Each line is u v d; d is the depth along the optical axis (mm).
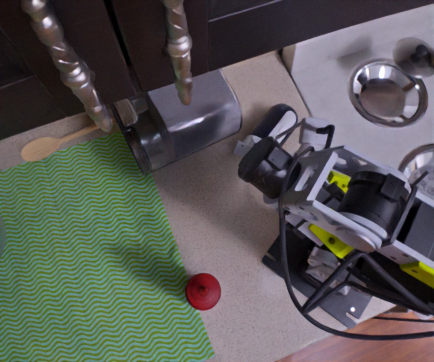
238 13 244
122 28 218
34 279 699
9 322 673
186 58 215
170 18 183
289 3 253
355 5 283
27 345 660
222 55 279
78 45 216
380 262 512
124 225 736
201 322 681
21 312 679
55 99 253
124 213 743
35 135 797
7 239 723
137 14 212
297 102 835
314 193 374
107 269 709
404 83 881
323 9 274
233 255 722
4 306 682
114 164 778
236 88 844
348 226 347
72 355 658
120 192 757
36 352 657
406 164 789
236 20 249
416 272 357
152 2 208
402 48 721
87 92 208
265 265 716
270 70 861
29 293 691
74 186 761
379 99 877
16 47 199
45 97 247
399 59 715
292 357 1497
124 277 704
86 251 718
